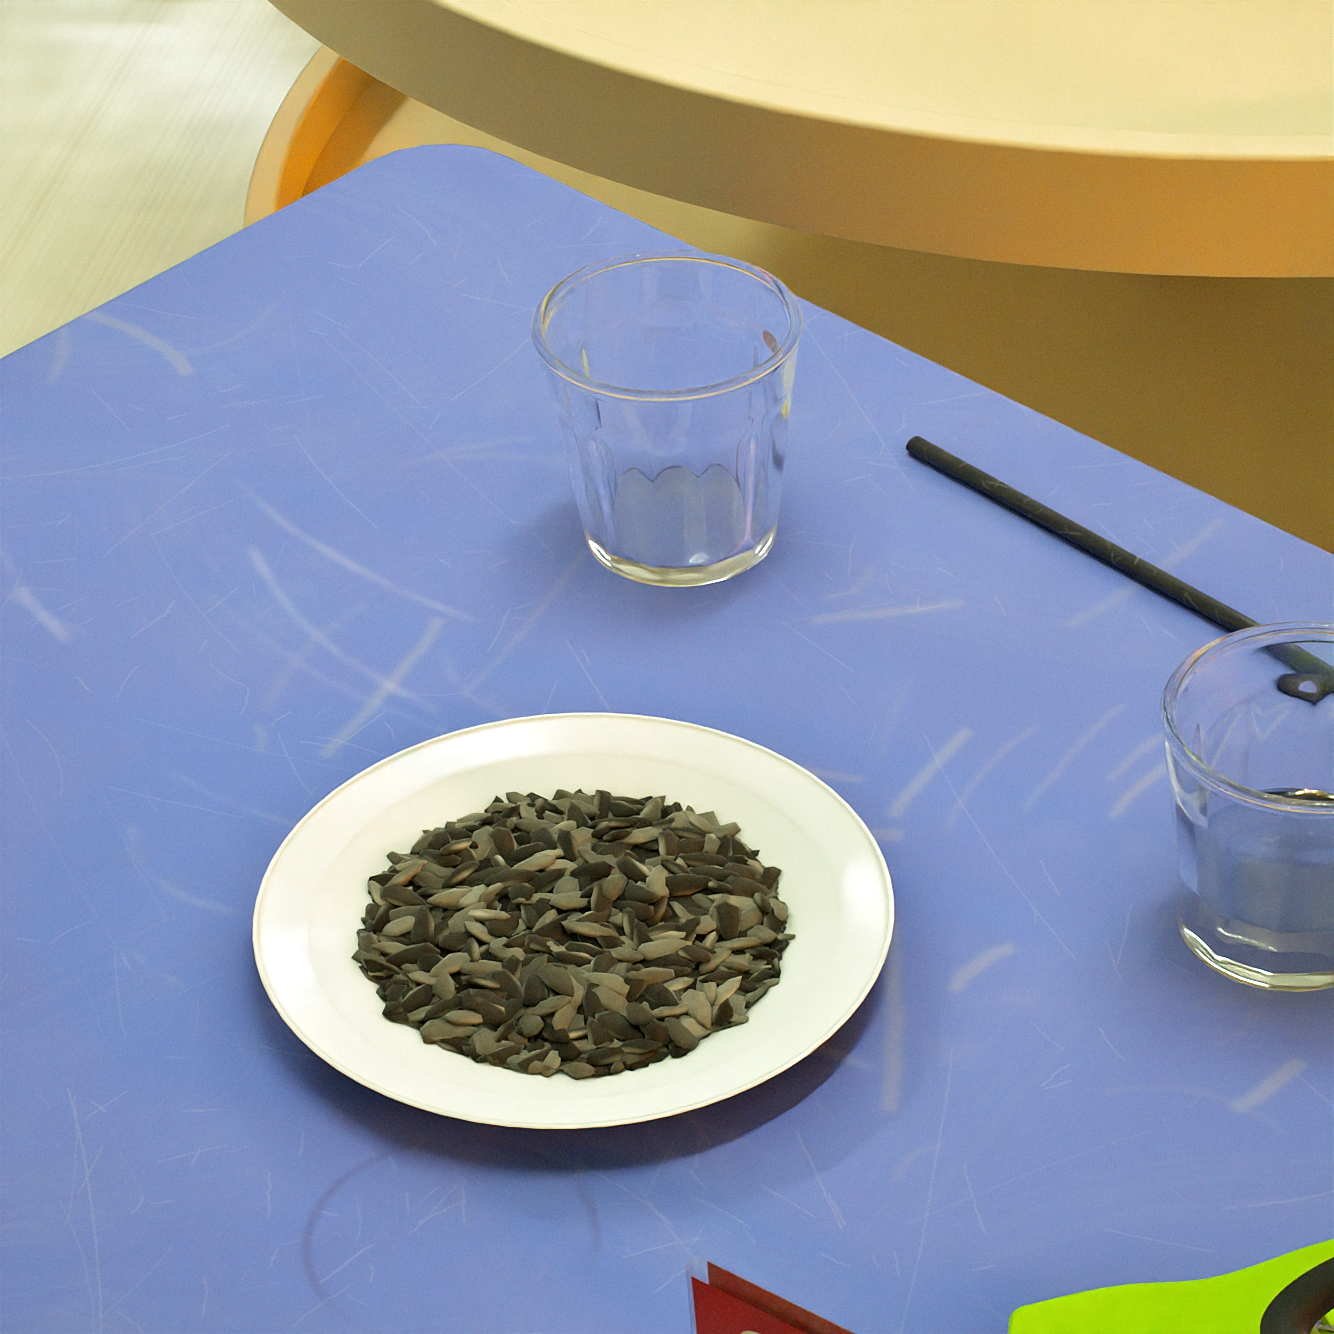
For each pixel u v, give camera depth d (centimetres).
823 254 176.1
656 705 99.8
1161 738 98.1
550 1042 90.0
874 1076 89.9
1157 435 165.2
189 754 99.1
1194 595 101.4
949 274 174.5
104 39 202.3
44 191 192.0
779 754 98.2
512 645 101.8
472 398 109.8
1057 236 124.0
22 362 112.0
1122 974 92.0
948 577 103.1
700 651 101.3
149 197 191.3
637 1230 86.7
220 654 102.0
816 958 91.3
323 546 105.2
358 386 110.5
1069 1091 89.3
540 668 101.1
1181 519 104.6
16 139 195.6
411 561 104.5
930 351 170.3
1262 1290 80.5
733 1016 90.2
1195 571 102.9
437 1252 86.5
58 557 105.3
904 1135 88.5
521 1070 89.3
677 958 91.5
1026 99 128.8
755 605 102.6
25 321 183.9
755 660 101.0
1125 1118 88.6
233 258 115.4
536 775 96.5
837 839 93.8
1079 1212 86.6
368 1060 89.0
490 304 113.2
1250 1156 87.6
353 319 112.9
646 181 128.8
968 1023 91.1
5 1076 91.0
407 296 113.6
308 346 112.0
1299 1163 87.4
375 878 94.0
